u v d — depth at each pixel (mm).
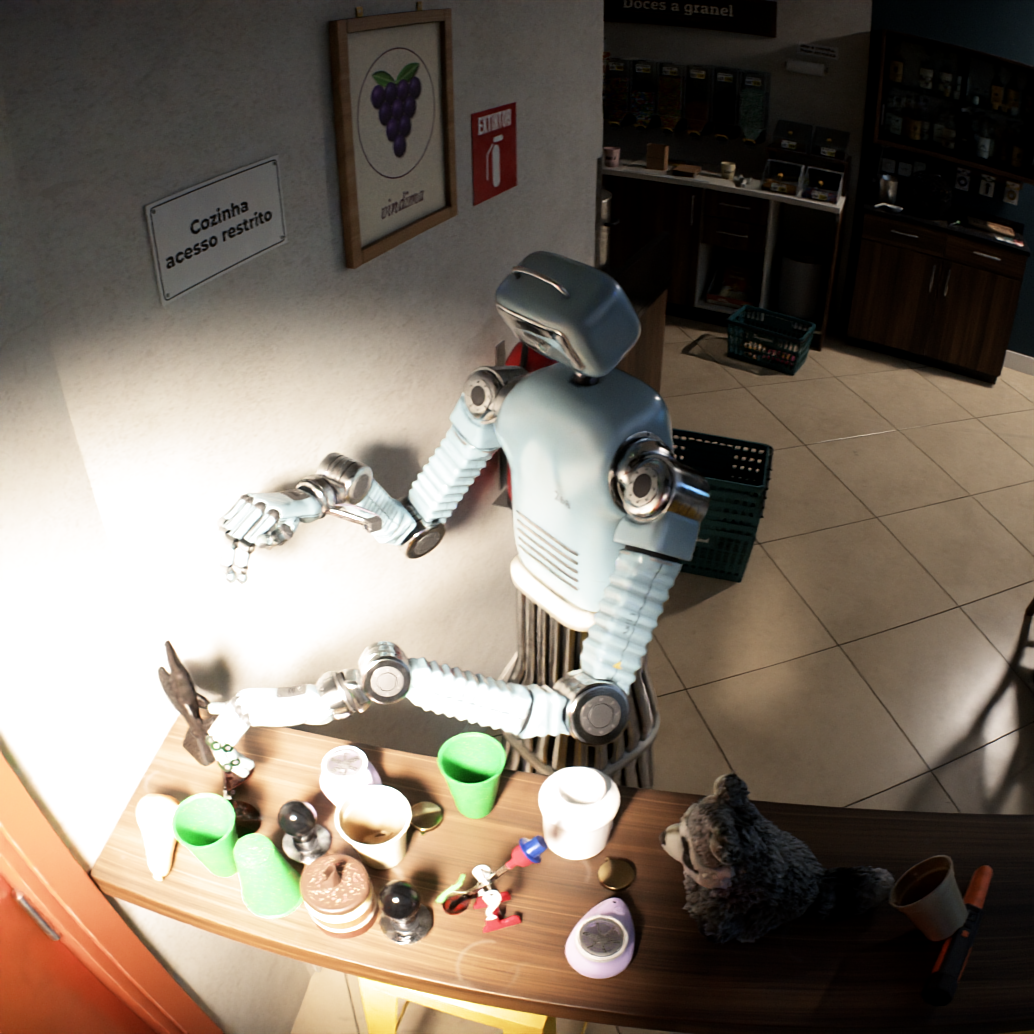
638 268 2660
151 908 967
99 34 729
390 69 1236
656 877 994
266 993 1567
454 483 1466
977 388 4368
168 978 1145
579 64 1901
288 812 969
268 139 1057
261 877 901
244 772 1044
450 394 1784
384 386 1537
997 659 2659
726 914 885
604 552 1283
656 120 4723
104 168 820
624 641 1130
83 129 769
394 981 906
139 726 1104
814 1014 818
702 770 2368
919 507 3414
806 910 902
